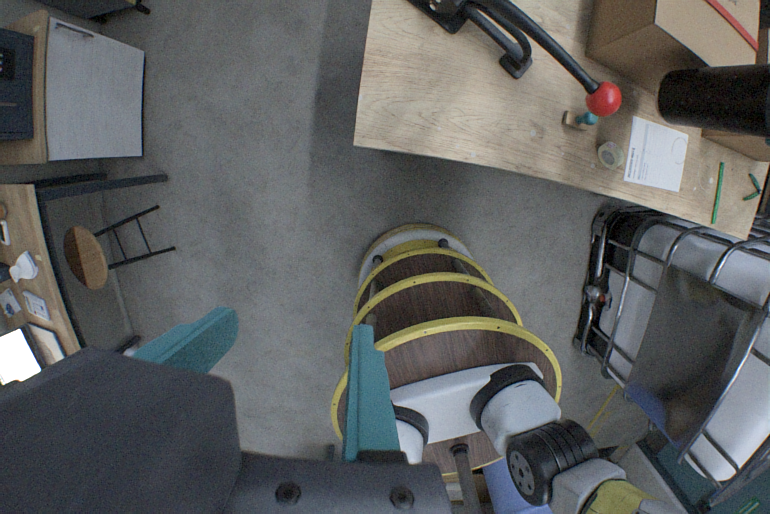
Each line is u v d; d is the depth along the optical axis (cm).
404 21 39.2
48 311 64.1
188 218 128.9
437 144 46.9
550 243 138.2
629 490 21.1
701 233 78.0
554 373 54.0
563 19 38.3
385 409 7.9
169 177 120.8
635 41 29.9
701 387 67.2
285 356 160.3
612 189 49.8
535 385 45.2
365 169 123.9
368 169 123.9
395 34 40.0
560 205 131.1
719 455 56.2
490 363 51.9
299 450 196.8
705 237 76.3
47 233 59.8
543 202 130.5
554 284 147.0
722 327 60.8
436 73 42.6
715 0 21.0
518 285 146.4
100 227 123.3
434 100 44.2
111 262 134.4
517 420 40.5
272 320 151.0
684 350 76.8
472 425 52.0
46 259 58.6
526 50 35.8
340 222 132.3
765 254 52.1
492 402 45.0
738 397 53.4
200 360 10.4
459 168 124.5
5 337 55.6
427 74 42.6
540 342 50.7
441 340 49.4
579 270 144.4
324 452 197.3
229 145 117.3
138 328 153.8
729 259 62.6
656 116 44.0
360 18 99.9
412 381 52.9
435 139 46.6
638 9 26.5
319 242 135.5
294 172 123.3
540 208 131.5
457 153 47.5
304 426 184.7
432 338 49.2
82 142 75.0
